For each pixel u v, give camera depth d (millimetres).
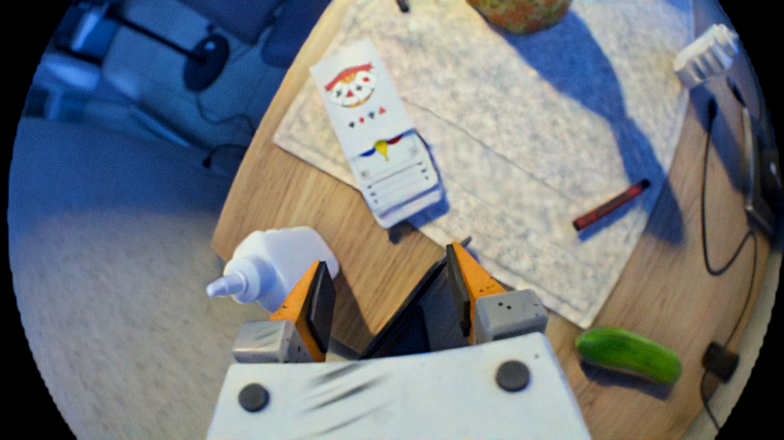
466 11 232
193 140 1165
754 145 156
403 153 228
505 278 234
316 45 262
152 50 1248
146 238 310
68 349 110
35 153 216
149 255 286
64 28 905
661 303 210
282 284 178
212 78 1129
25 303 81
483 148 234
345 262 261
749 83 155
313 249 234
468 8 232
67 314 133
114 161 424
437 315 248
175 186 511
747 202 172
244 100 1115
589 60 214
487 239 236
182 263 318
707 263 194
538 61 223
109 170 383
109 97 1044
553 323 231
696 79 167
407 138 228
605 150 215
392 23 239
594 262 220
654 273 211
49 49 768
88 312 157
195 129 1167
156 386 155
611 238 216
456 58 230
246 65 1113
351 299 261
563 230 224
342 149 234
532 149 227
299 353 70
